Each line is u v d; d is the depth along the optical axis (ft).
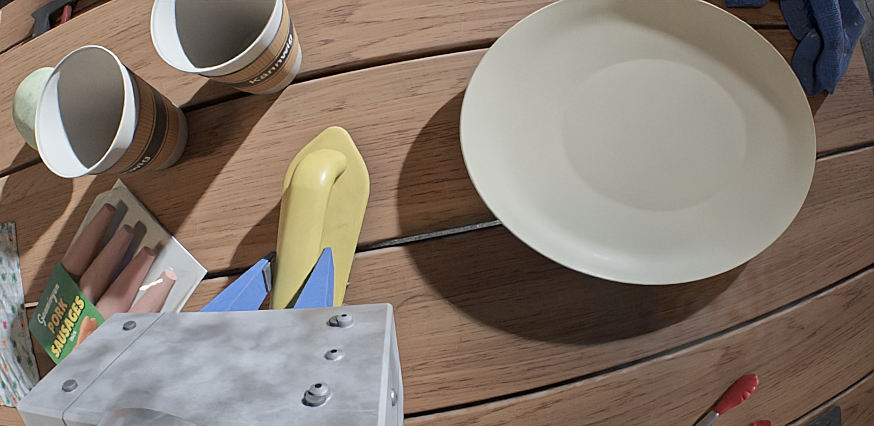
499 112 1.094
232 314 0.552
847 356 1.187
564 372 1.148
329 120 1.133
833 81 1.098
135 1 1.115
